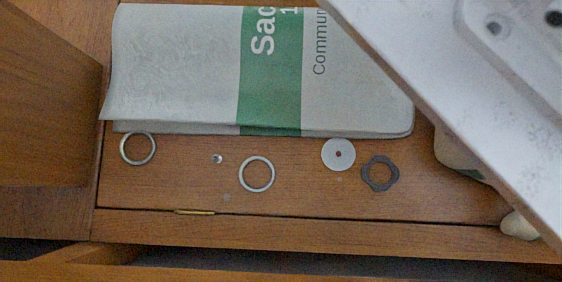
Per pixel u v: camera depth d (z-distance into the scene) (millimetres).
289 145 507
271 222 492
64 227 492
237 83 503
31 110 380
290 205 495
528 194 194
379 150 506
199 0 540
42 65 394
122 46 504
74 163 462
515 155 197
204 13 511
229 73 505
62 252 427
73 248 449
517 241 487
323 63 505
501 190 204
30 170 382
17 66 358
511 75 199
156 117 476
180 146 508
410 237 488
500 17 201
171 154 506
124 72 506
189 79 503
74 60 452
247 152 506
